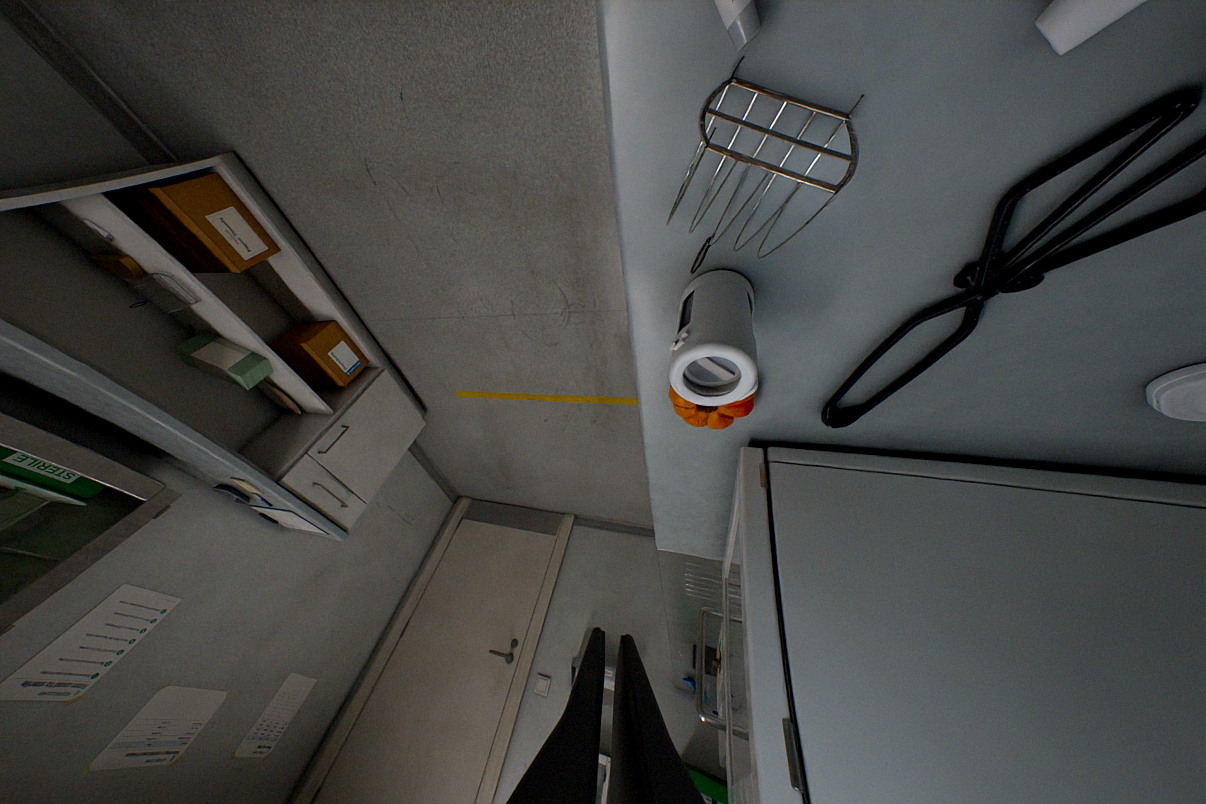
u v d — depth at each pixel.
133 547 1.565
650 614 2.385
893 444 0.501
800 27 0.275
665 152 0.339
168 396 1.585
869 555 0.422
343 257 1.718
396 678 2.478
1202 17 0.256
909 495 0.457
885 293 0.374
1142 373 0.380
